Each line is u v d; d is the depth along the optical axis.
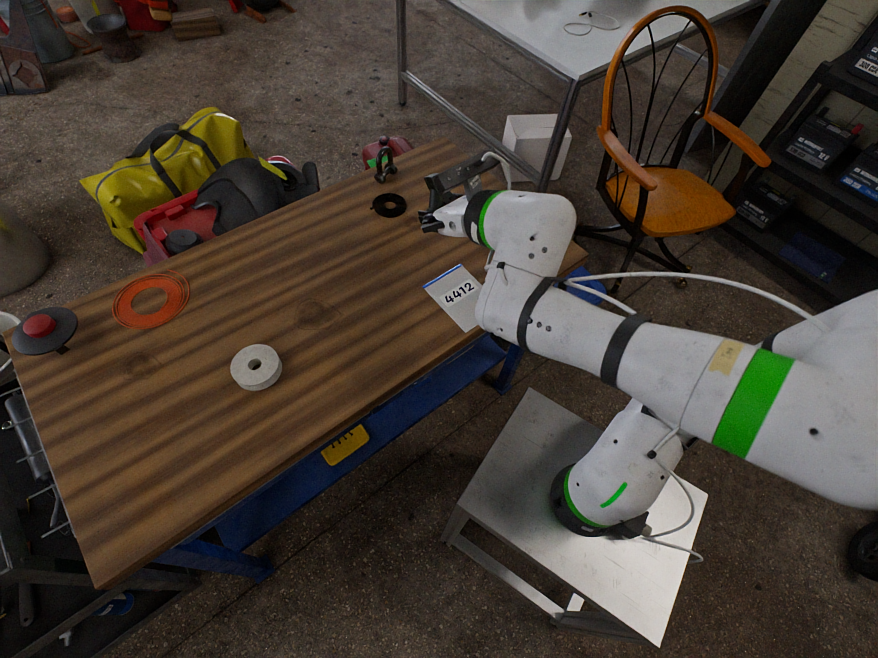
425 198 1.202
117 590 0.990
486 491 0.971
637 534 0.879
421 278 1.055
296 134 2.663
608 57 1.838
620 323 0.564
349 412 0.868
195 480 0.785
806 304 2.189
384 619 1.402
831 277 2.099
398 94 2.837
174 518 0.751
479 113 2.887
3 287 1.913
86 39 3.084
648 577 0.900
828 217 2.194
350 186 1.210
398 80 2.758
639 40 1.932
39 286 1.986
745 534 1.600
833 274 2.110
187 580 1.241
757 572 1.536
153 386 0.873
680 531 0.950
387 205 1.179
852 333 0.477
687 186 1.867
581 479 0.822
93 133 2.560
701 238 2.392
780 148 2.019
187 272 1.025
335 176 2.485
